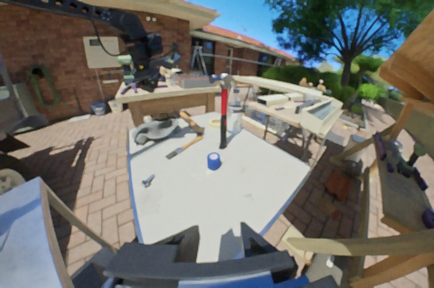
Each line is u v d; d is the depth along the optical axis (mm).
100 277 252
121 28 263
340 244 443
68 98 1614
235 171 449
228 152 545
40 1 96
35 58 1027
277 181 426
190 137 612
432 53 316
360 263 470
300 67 5350
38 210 143
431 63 372
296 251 655
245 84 7915
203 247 224
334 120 822
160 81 1010
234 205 329
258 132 2209
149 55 369
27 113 1016
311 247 569
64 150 1042
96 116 1958
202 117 851
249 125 2427
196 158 483
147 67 364
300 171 481
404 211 361
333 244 469
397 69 576
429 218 285
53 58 1242
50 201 222
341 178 1291
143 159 426
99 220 613
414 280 390
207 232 254
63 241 408
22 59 877
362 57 10480
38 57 1058
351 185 1245
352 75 13779
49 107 1350
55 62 1288
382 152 722
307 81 4664
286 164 513
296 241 651
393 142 994
